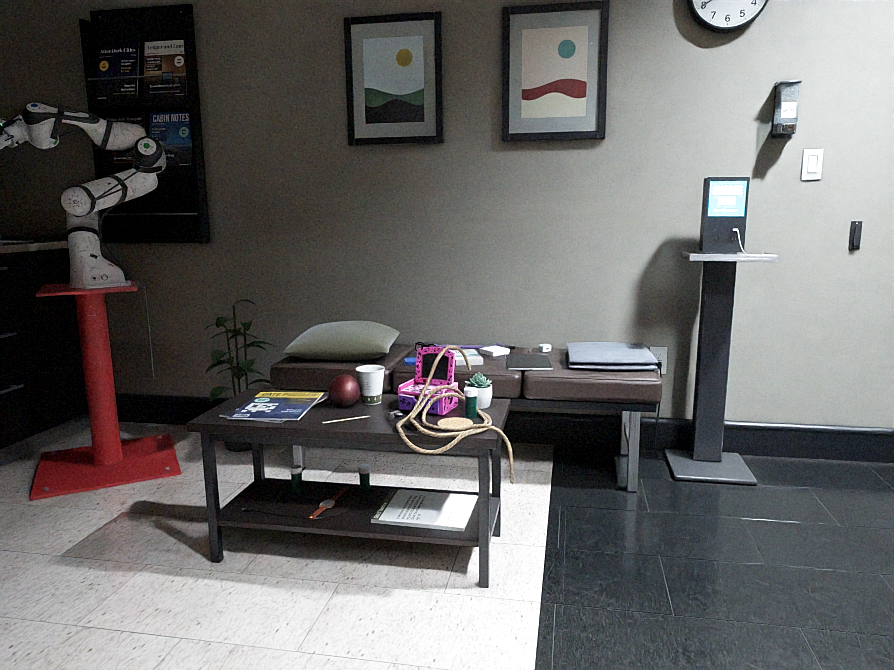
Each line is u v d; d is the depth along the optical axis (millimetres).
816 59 2537
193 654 1611
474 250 2914
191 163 3065
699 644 1627
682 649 1609
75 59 3092
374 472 2706
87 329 2660
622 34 2646
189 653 1615
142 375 3338
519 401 2480
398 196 2932
